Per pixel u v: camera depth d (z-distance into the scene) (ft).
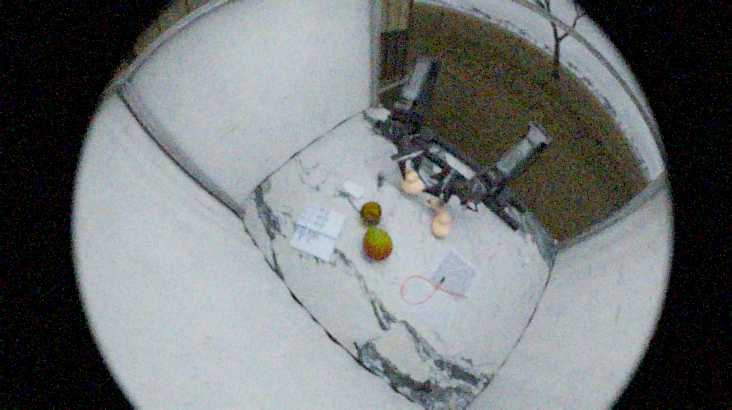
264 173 2.643
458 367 1.732
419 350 1.851
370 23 1.715
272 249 2.300
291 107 2.151
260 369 0.654
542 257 2.209
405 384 1.685
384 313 2.028
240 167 2.187
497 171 1.576
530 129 1.226
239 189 2.387
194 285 0.692
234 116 1.599
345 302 2.075
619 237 0.813
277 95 1.854
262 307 1.243
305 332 1.482
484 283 2.122
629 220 0.649
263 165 2.515
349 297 2.097
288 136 2.530
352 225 2.422
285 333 1.202
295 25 1.173
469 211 2.495
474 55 11.133
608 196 5.790
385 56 6.211
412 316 2.009
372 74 2.659
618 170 7.506
